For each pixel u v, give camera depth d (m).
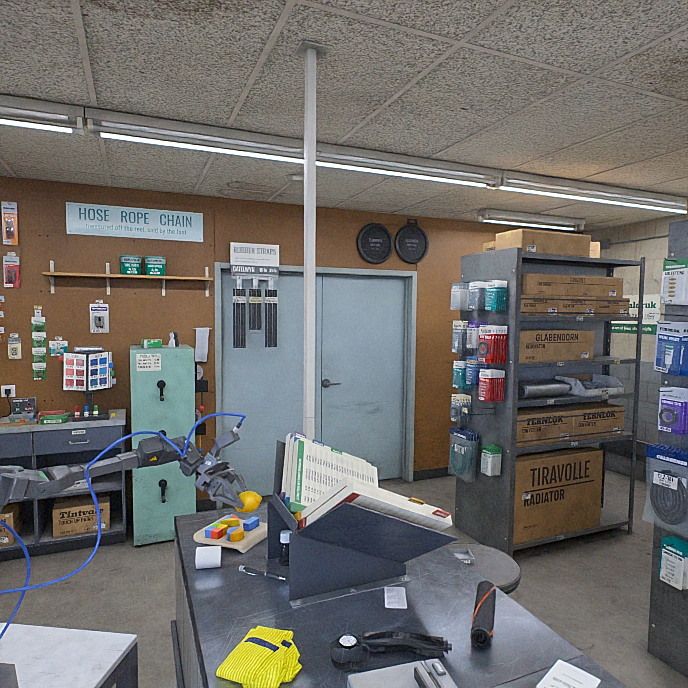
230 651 1.018
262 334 4.450
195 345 4.119
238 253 4.130
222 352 4.322
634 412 3.813
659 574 2.360
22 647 1.107
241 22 1.637
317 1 1.523
